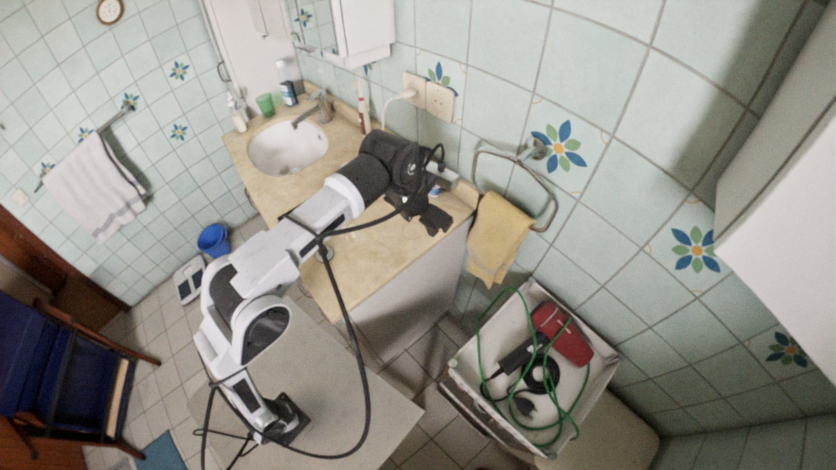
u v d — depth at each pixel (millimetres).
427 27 500
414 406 492
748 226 139
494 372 574
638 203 374
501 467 940
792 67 95
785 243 108
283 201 761
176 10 761
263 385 507
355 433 458
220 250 1548
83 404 662
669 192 318
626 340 534
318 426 462
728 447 271
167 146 1129
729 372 300
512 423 524
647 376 516
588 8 266
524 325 667
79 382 685
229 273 248
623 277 469
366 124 780
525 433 506
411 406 493
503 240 614
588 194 449
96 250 1008
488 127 552
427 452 1005
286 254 254
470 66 491
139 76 814
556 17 310
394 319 850
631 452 505
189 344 1263
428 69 577
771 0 81
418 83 616
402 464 972
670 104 256
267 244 259
